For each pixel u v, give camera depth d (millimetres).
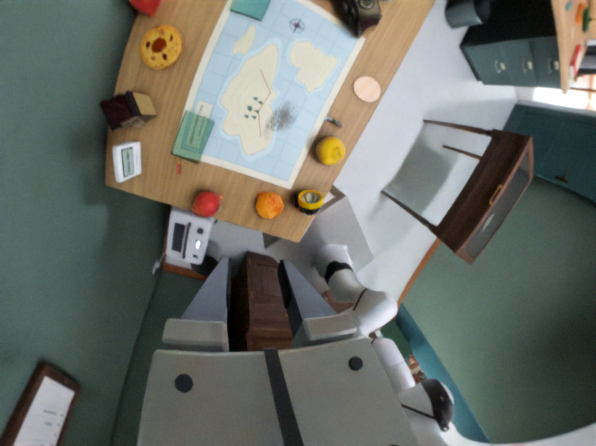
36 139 137
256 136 435
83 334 352
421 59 988
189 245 967
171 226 877
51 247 226
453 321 1896
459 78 1096
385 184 1634
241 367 53
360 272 2305
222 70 322
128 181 401
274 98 389
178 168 419
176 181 446
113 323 577
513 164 630
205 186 477
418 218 1230
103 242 458
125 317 719
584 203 725
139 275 895
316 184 551
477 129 849
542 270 1000
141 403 623
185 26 238
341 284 638
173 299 1331
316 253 799
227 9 238
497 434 853
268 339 1124
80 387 275
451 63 1008
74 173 257
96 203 377
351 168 1473
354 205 1692
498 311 1339
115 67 238
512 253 1337
